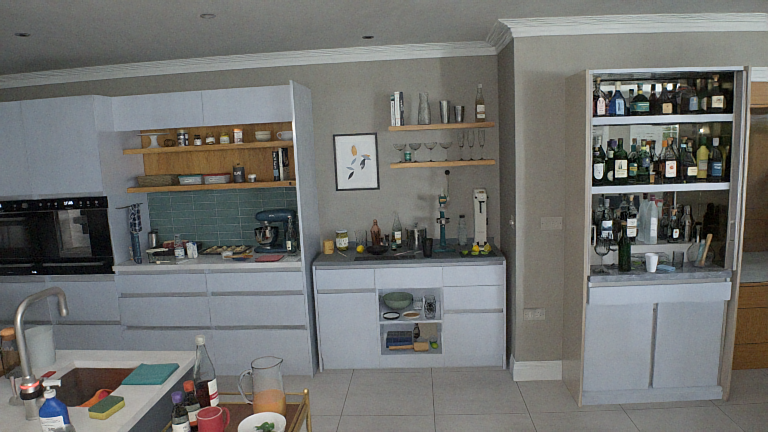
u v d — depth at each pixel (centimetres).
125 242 377.9
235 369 374.0
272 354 363.8
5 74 388.3
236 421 166.9
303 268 352.1
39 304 369.2
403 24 306.2
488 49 376.8
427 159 394.7
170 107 361.6
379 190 400.7
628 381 310.0
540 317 340.9
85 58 351.6
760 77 307.5
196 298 360.4
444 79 384.3
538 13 289.1
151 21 265.8
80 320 369.1
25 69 374.5
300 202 345.6
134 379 171.1
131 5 234.0
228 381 365.2
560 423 292.0
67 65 372.6
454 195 397.9
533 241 333.8
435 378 358.0
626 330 304.8
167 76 396.1
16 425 142.9
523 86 318.5
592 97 279.0
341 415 313.3
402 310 389.2
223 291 358.4
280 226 408.6
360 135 393.3
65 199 354.6
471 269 356.3
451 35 344.1
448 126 370.1
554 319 341.4
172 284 359.9
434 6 267.2
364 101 390.5
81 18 248.9
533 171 326.5
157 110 362.5
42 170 352.2
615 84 289.7
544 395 325.8
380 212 403.5
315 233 392.0
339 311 366.9
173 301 361.9
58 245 360.7
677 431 274.9
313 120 395.0
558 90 317.6
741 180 281.0
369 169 397.3
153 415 162.0
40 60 345.4
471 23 310.0
